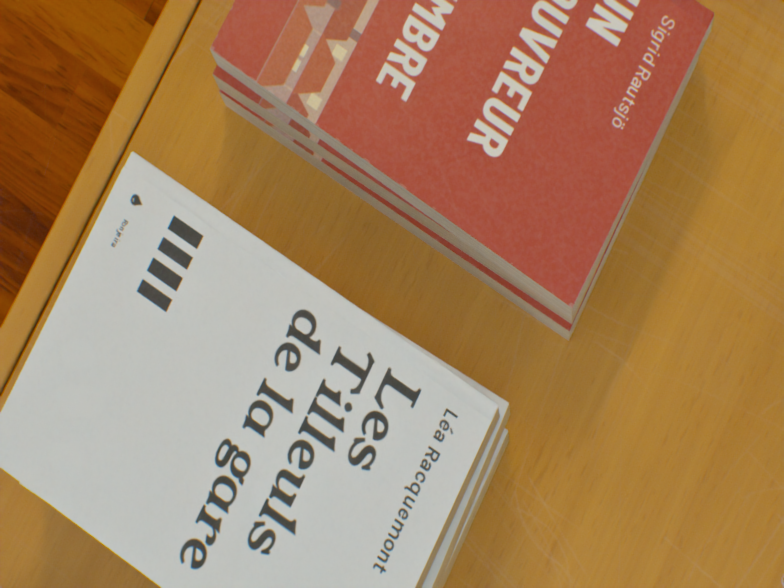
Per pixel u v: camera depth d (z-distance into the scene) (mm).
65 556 927
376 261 939
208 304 835
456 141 882
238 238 839
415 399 818
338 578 806
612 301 924
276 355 828
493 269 906
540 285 864
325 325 828
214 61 968
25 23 1846
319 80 894
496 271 906
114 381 832
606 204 869
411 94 888
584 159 874
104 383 833
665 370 915
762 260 920
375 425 817
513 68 886
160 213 845
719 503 900
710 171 931
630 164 871
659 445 908
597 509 905
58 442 830
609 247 915
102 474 825
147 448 825
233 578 810
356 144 886
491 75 886
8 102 1832
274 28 901
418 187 879
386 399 819
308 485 815
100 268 843
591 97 879
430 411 816
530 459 913
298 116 899
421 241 939
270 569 810
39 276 955
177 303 836
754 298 917
